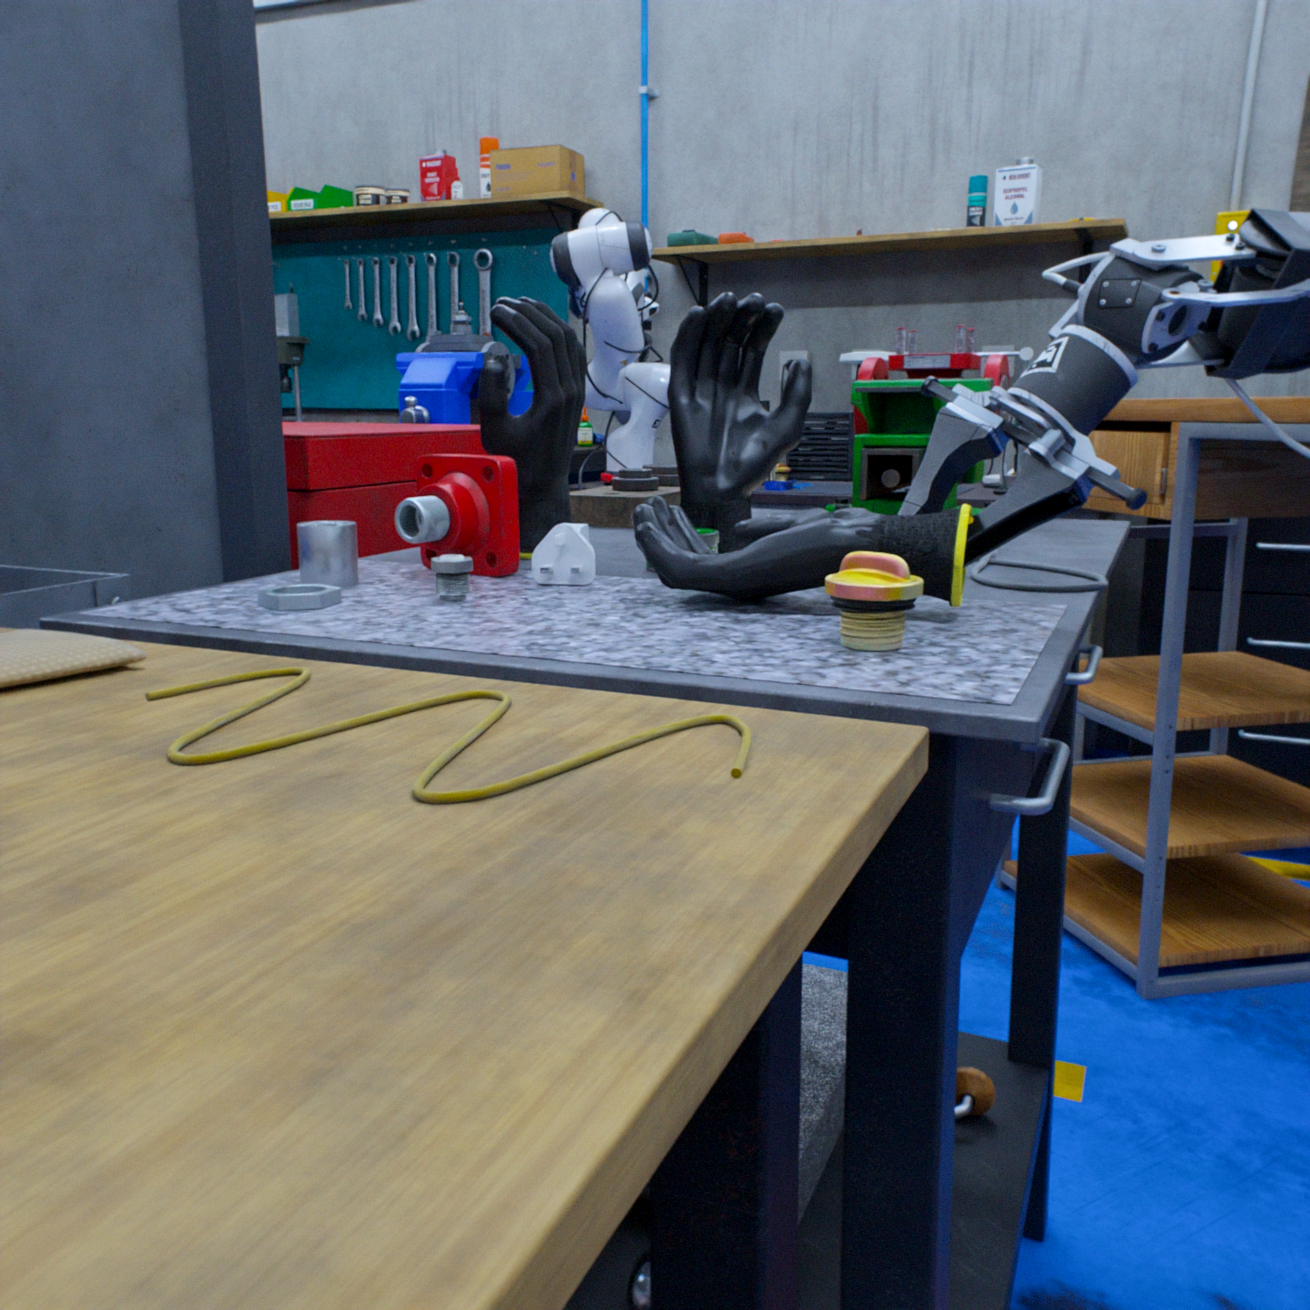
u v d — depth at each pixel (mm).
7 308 1055
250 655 635
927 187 3348
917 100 3322
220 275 944
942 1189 618
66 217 1010
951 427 773
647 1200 1157
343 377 4222
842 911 655
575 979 279
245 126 933
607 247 2502
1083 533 1209
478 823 381
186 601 802
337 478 1147
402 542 1250
